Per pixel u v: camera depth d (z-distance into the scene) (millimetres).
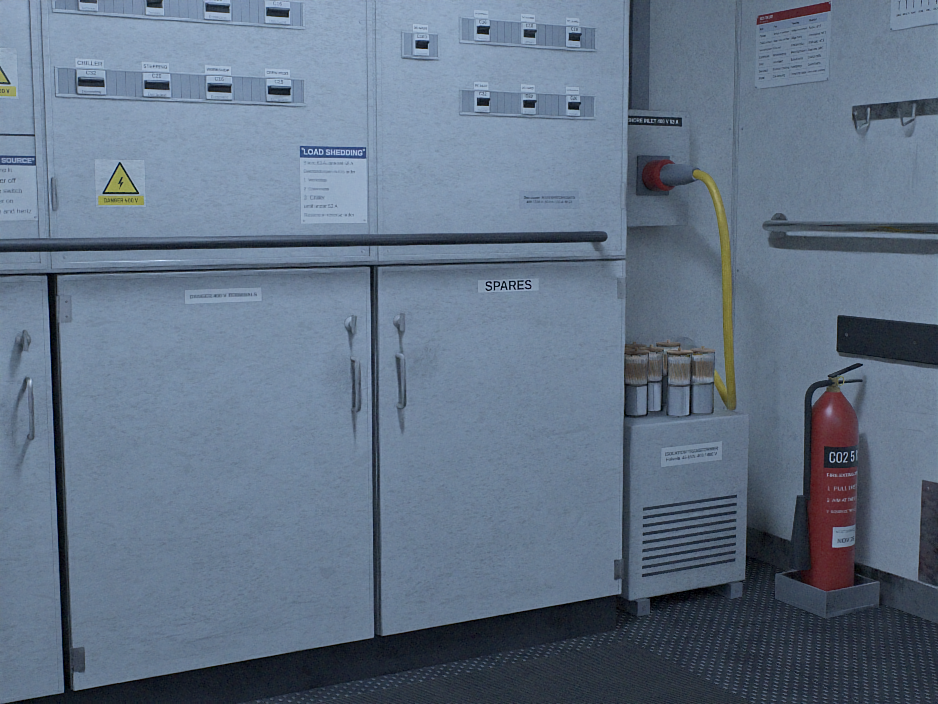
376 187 2773
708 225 3866
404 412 2860
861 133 3434
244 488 2696
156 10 2502
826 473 3359
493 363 2958
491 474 2987
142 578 2610
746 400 3910
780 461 3791
